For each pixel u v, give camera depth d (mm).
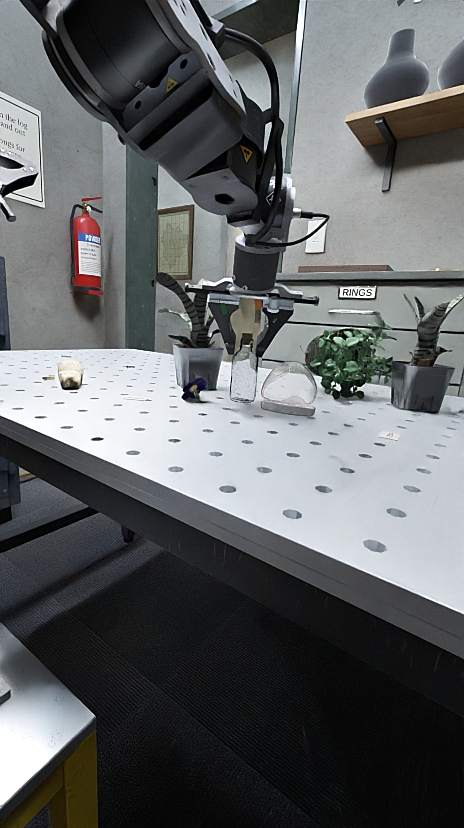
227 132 294
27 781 309
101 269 2209
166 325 4041
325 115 1369
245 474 291
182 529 274
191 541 270
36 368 736
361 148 1316
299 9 1362
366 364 642
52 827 381
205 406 512
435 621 167
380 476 306
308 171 1435
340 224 1396
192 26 238
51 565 1283
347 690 912
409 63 1086
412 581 178
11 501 1470
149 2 210
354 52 1283
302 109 1413
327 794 705
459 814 689
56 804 366
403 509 251
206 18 271
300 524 222
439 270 841
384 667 197
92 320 2225
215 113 275
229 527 232
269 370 976
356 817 675
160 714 826
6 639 439
